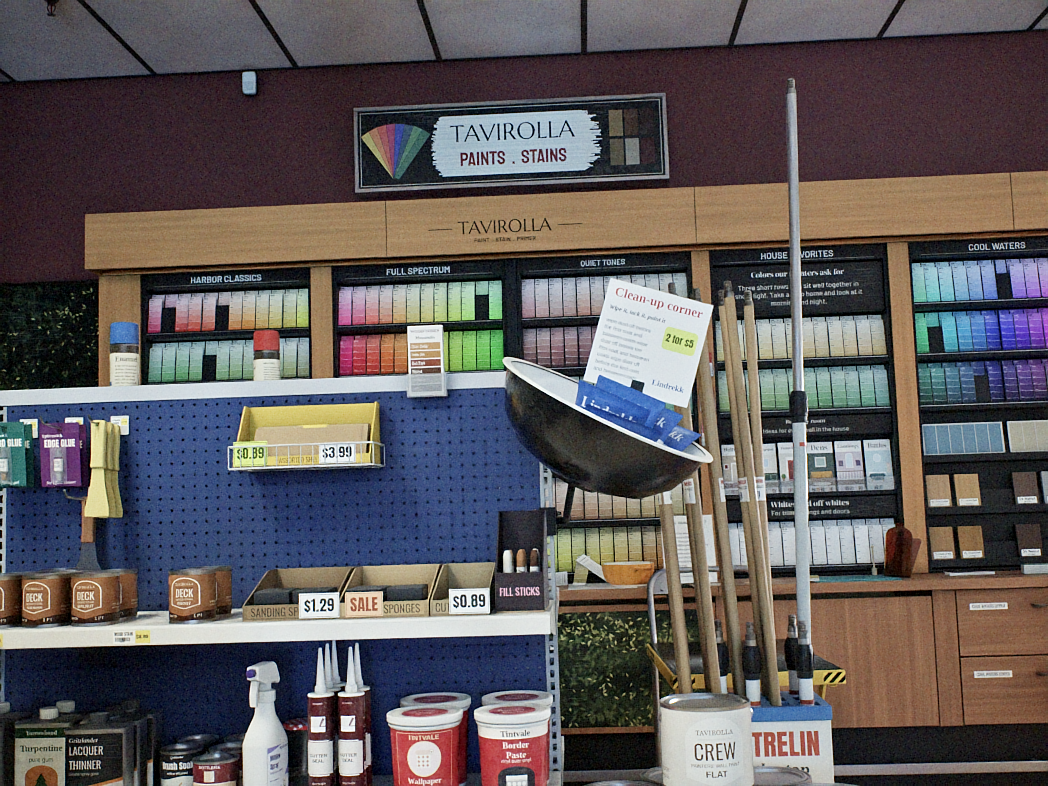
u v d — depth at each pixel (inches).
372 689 95.95
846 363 176.39
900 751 159.03
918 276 177.12
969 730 158.83
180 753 87.90
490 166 185.61
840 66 187.67
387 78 191.27
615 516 175.67
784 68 188.10
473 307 179.82
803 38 186.51
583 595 160.73
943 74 186.71
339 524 97.31
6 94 194.32
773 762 98.11
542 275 181.10
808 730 98.20
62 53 182.80
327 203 189.87
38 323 189.73
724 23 179.62
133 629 83.95
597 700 160.46
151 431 98.83
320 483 97.70
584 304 178.97
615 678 160.60
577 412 79.31
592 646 161.15
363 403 98.13
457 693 93.74
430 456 97.45
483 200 174.52
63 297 189.92
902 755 158.97
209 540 97.74
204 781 83.83
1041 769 154.89
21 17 169.31
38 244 191.70
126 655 97.39
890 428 174.75
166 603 97.44
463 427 97.53
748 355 107.42
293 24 174.82
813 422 175.40
